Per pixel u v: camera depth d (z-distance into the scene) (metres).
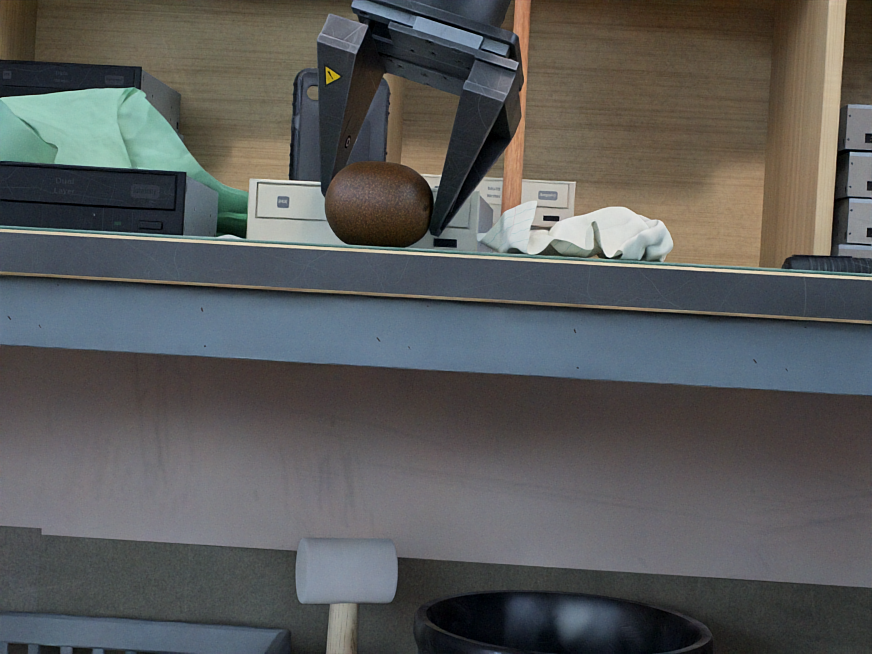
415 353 0.815
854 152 1.305
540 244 0.809
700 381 0.808
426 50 0.835
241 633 1.496
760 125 1.511
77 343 0.823
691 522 1.592
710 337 0.807
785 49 1.435
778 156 1.439
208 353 0.820
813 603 1.583
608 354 0.810
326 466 1.607
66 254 0.796
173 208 0.889
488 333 0.813
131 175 0.888
